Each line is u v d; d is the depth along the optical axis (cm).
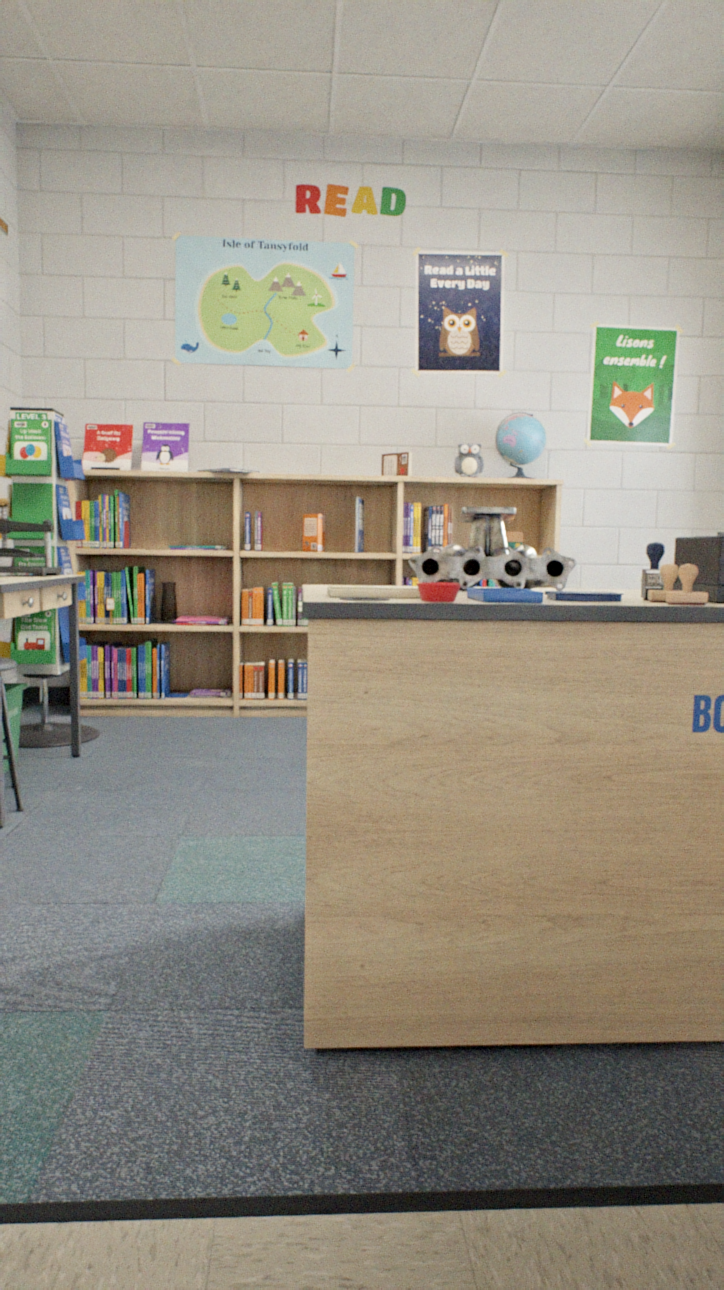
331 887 142.2
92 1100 135.3
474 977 145.3
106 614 441.0
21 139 442.2
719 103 413.5
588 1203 115.0
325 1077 142.1
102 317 453.8
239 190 450.9
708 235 467.4
